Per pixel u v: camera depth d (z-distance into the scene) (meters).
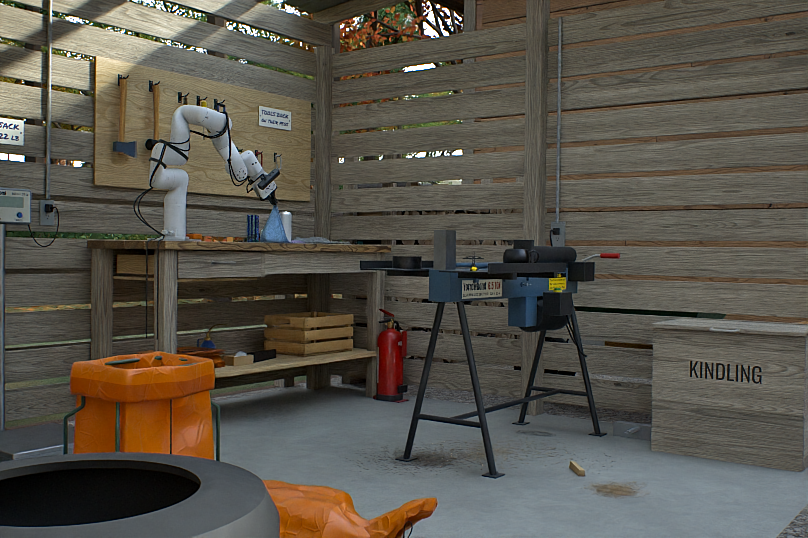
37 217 3.834
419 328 5.525
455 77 4.768
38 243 3.747
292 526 1.976
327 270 4.555
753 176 3.842
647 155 4.129
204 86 4.560
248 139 4.821
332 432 3.955
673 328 3.596
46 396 3.887
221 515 1.143
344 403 4.715
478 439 3.847
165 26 4.370
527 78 4.430
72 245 3.977
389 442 3.763
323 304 5.279
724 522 2.682
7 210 3.593
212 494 1.208
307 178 5.214
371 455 3.516
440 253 3.260
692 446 3.563
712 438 3.515
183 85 4.448
